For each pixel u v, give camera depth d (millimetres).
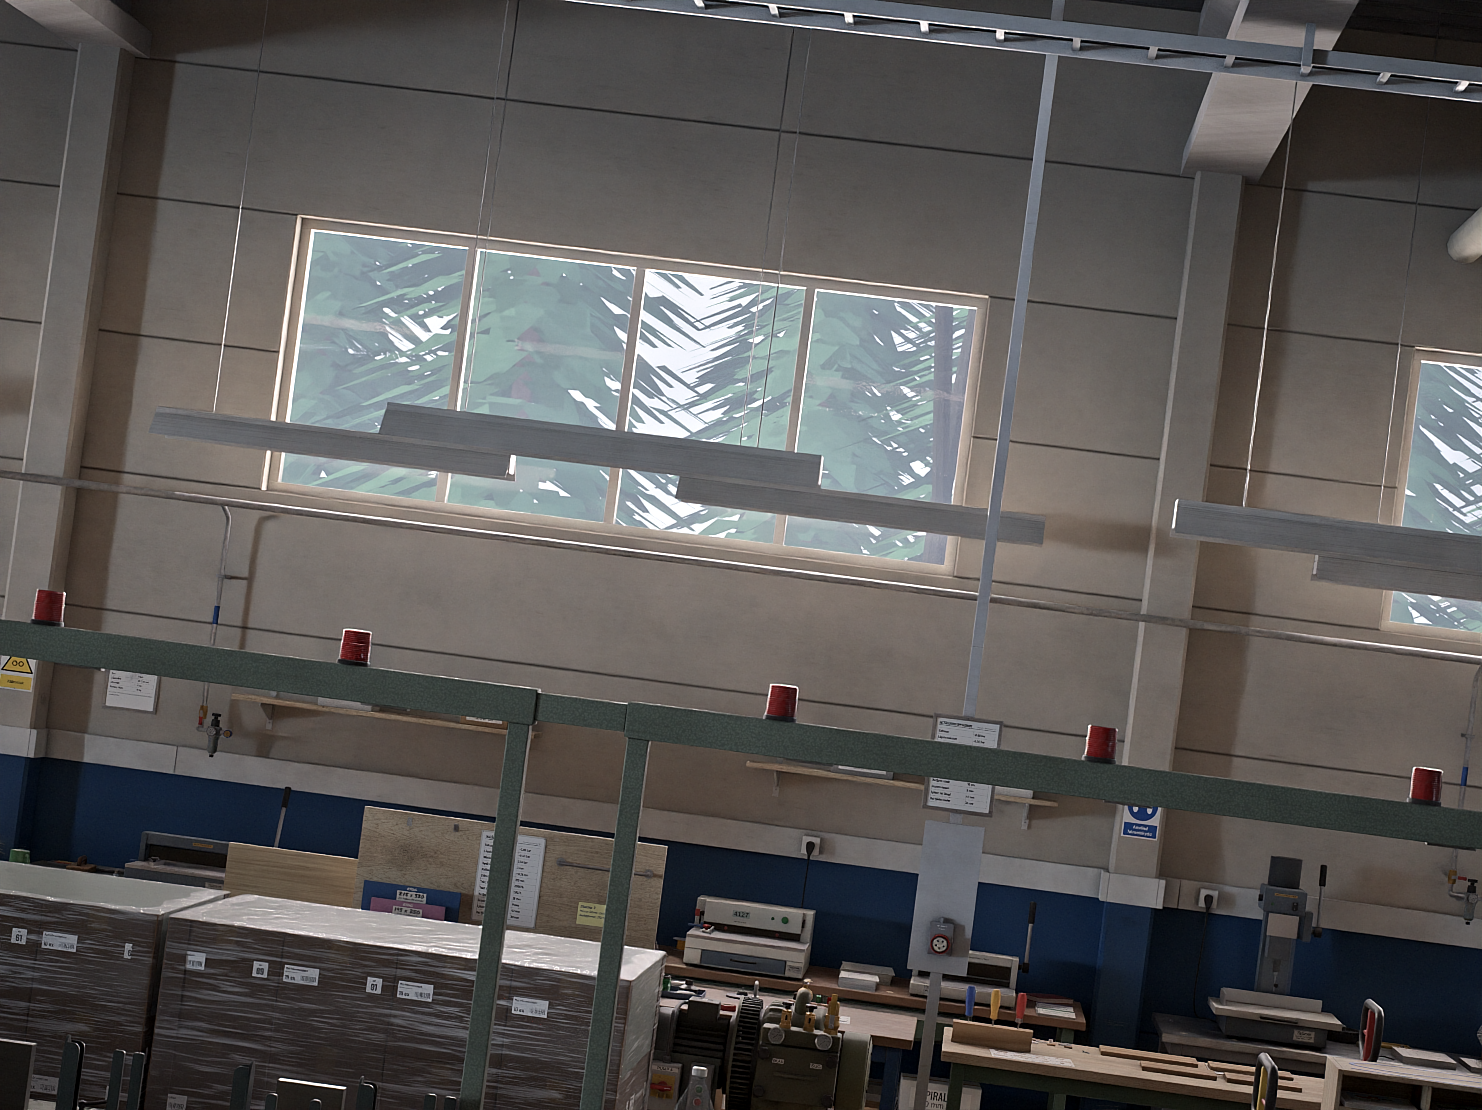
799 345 13522
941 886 10557
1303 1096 10586
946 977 12800
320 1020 8040
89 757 13540
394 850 10679
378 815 10688
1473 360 13289
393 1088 8016
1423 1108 8334
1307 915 12732
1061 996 13072
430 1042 8012
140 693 13594
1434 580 12584
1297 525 10479
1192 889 13143
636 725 6501
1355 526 10478
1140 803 6412
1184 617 13051
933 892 10559
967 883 10551
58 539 13461
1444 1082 8308
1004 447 10596
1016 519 12758
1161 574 13065
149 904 8297
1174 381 13091
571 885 10627
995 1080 10613
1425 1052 12612
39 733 13433
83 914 8102
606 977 6491
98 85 13503
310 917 8485
